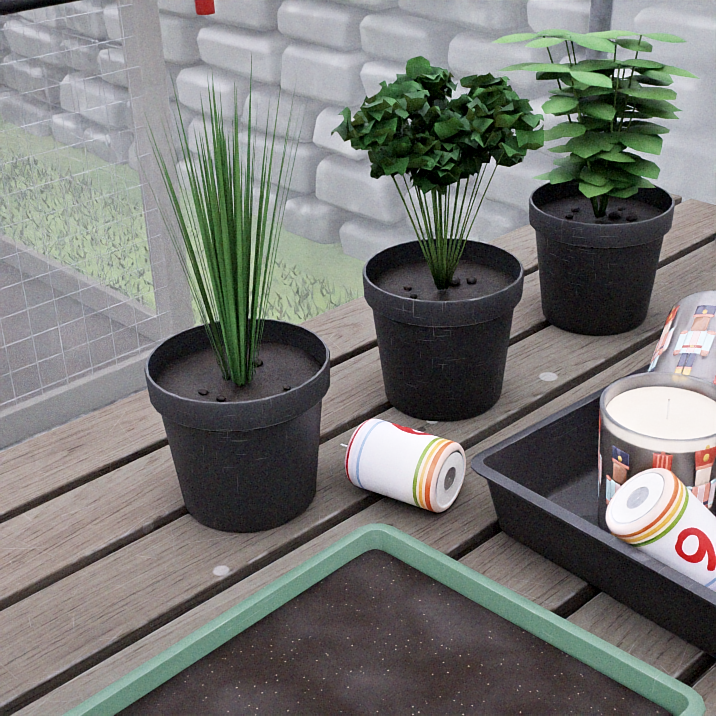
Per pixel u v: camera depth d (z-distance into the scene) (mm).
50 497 870
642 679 606
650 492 704
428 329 887
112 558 794
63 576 791
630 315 1047
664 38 954
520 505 766
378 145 790
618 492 728
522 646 637
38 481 879
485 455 787
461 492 847
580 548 738
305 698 604
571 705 597
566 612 747
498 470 795
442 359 899
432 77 852
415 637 643
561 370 1000
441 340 890
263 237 740
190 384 807
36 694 694
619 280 1022
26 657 712
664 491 694
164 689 620
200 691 617
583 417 842
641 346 1050
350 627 651
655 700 603
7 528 828
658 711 594
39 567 788
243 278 760
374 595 676
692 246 1229
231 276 753
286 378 812
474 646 637
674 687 595
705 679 677
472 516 821
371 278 949
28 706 676
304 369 821
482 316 880
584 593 755
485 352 906
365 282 910
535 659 628
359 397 972
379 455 818
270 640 648
